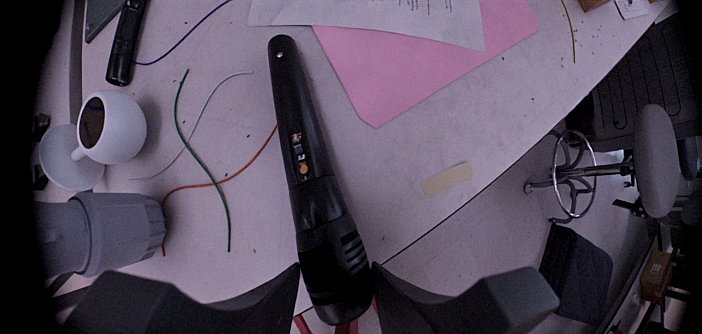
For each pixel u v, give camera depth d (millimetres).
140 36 159
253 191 161
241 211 158
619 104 735
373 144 173
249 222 158
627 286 932
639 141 447
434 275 976
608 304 1081
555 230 1029
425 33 184
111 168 146
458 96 184
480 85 188
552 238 1025
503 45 194
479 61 189
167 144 155
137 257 112
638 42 586
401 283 91
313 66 174
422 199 173
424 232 171
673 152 435
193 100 161
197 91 162
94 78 149
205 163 158
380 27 180
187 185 155
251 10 172
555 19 212
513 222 1040
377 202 170
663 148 426
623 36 238
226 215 154
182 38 163
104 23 150
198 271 150
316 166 130
